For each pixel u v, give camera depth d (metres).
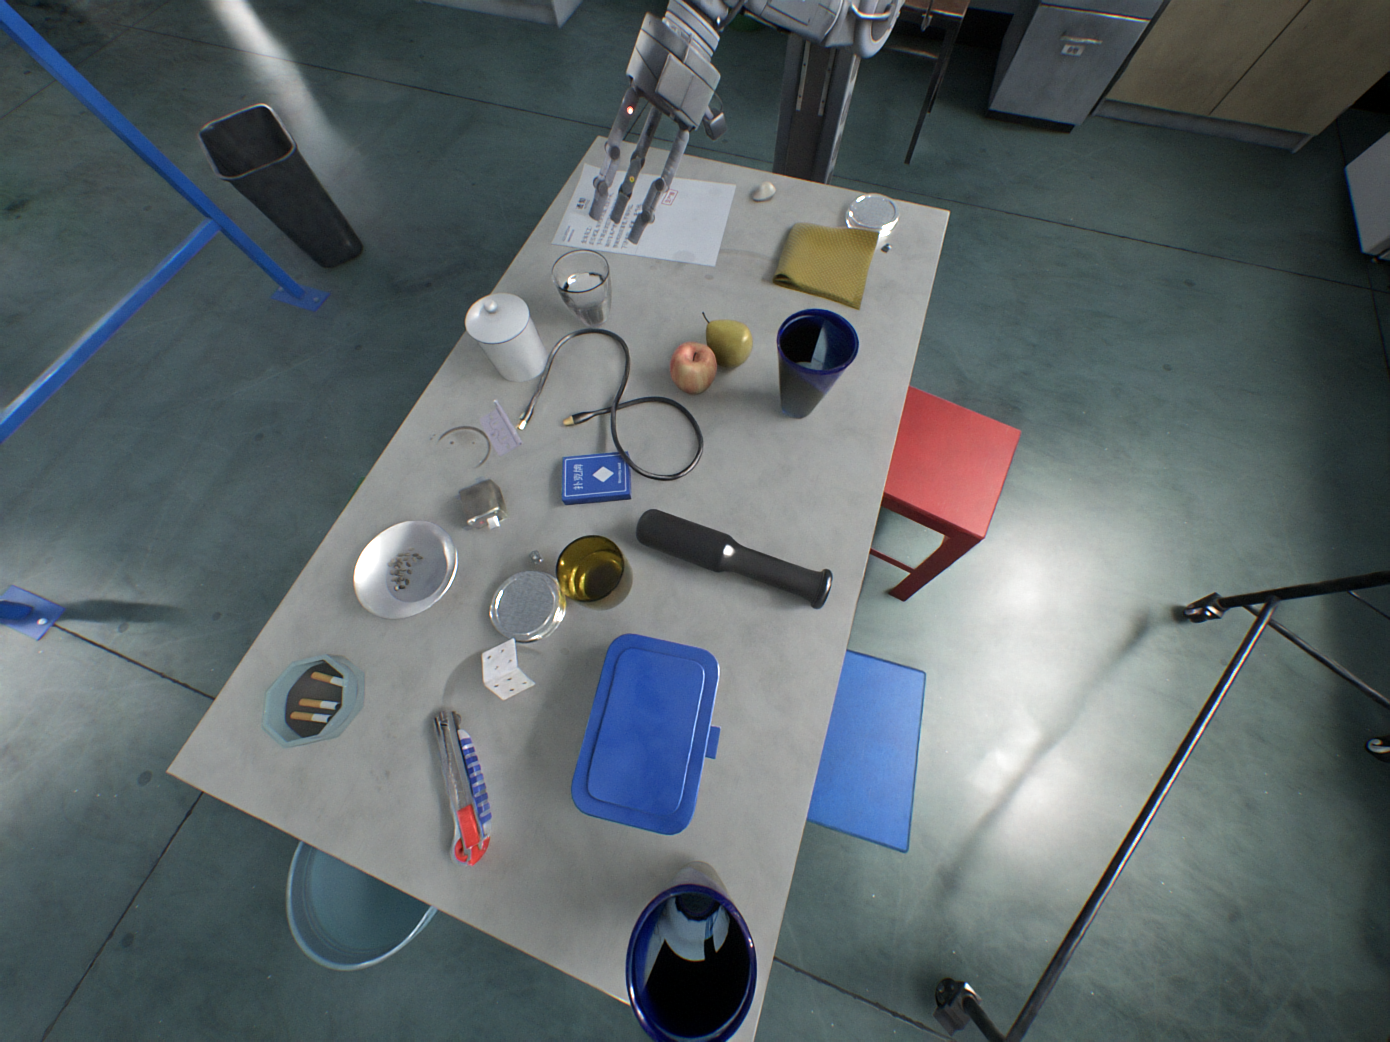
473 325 0.603
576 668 0.536
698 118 0.548
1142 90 1.918
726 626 0.550
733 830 0.475
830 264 0.744
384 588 0.569
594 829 0.478
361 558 0.563
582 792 0.437
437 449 0.645
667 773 0.438
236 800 0.494
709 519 0.599
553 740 0.509
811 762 0.496
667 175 0.582
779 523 0.596
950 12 1.549
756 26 2.343
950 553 0.990
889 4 0.626
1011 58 1.856
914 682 0.802
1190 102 1.902
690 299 0.736
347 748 0.510
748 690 0.524
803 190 0.823
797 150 1.203
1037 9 1.702
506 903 0.457
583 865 0.467
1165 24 1.746
